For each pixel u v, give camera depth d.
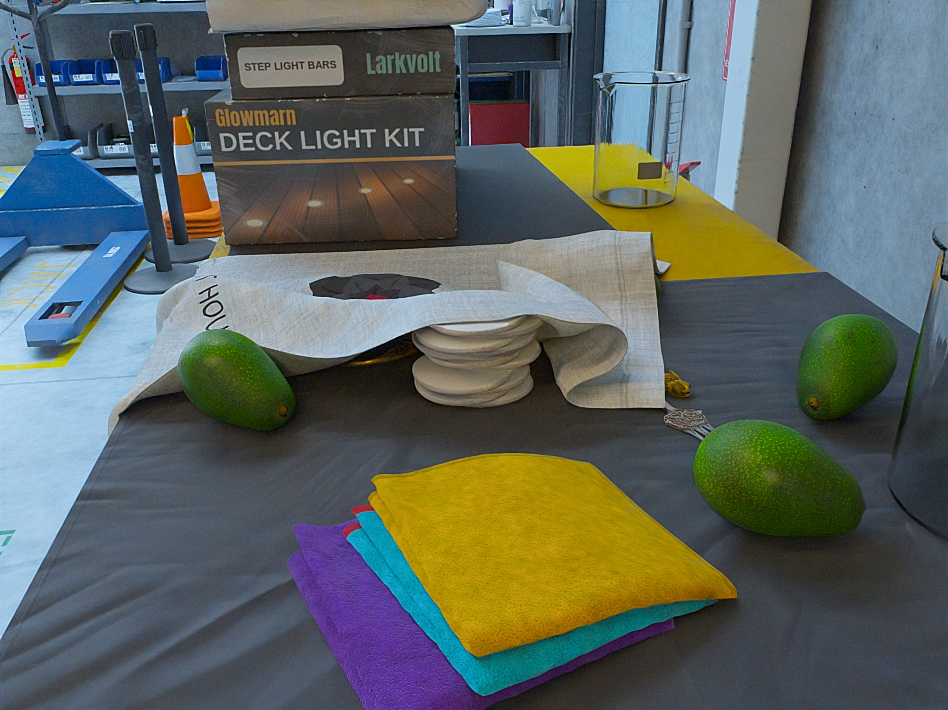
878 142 1.290
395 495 0.421
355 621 0.364
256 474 0.497
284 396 0.528
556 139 3.603
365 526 0.412
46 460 2.148
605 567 0.374
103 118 5.293
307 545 0.403
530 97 4.140
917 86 1.189
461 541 0.390
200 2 4.707
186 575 0.416
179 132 3.752
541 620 0.344
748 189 1.543
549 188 1.084
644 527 0.419
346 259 0.832
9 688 0.352
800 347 0.643
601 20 3.083
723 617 0.383
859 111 1.336
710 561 0.418
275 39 0.805
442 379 0.559
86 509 0.468
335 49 0.814
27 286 3.323
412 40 0.817
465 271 0.794
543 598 0.355
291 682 0.353
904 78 1.217
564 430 0.537
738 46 1.488
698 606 0.384
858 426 0.535
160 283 3.251
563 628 0.346
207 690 0.350
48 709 0.342
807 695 0.342
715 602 0.390
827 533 0.420
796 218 1.561
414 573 0.383
